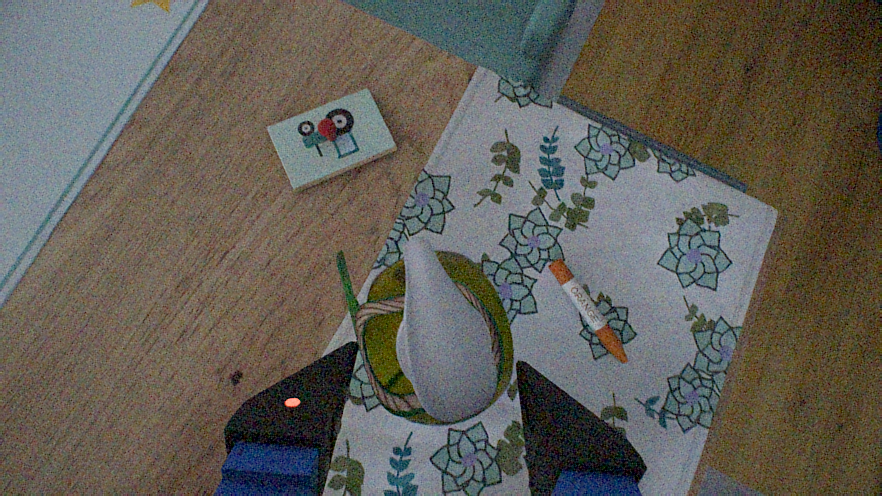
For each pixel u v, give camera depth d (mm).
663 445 252
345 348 155
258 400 113
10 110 262
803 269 1084
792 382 1025
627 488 109
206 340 246
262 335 249
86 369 239
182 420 237
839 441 1005
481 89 287
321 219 265
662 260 274
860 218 1124
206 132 270
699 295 271
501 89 288
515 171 279
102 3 280
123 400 237
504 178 278
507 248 269
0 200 251
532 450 135
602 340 253
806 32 1229
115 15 279
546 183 279
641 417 254
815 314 1063
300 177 261
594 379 256
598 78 1151
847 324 1064
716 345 266
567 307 264
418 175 275
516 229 271
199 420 238
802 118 1171
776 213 286
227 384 242
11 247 246
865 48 1232
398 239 265
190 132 270
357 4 525
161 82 275
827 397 1024
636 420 253
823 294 1075
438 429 245
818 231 1108
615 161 285
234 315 250
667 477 248
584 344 260
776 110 1171
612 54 1169
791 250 1092
